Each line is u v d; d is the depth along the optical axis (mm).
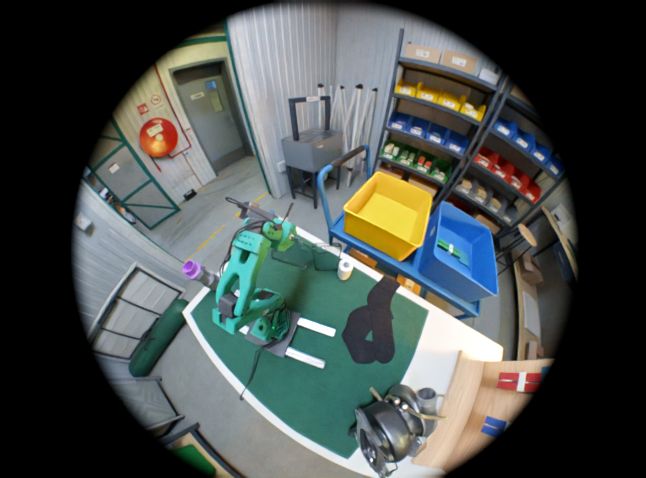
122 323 581
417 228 578
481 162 896
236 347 353
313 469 423
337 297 447
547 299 678
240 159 2835
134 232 619
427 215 520
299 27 531
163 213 1675
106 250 434
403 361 333
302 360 330
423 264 492
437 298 1124
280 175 1680
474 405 200
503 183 832
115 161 698
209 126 1861
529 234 744
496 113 504
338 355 354
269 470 388
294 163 1349
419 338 365
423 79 846
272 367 331
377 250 591
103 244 404
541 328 621
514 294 1041
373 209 728
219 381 757
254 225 206
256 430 581
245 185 2128
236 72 654
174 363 759
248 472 347
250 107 902
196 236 1543
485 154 963
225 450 432
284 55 708
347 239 600
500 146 811
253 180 2204
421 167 1372
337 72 1216
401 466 147
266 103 968
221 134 2154
